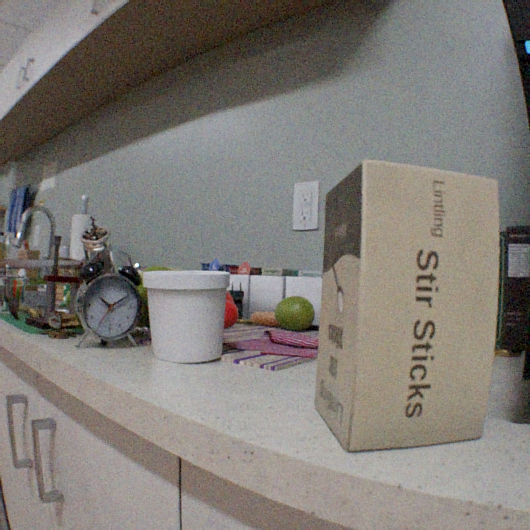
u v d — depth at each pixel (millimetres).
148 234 1346
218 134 1166
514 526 116
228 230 1109
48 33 1427
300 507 182
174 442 244
